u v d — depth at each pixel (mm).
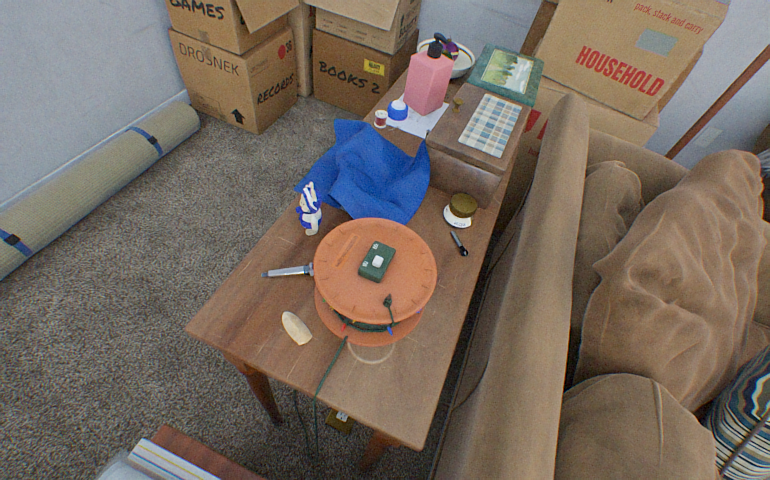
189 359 1229
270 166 1821
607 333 562
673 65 1046
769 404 587
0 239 1241
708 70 1757
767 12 1545
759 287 1066
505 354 529
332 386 516
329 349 547
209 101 1891
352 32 1849
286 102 2051
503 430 448
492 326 998
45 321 1234
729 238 709
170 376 1190
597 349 589
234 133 1924
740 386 645
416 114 947
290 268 602
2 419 1057
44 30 1293
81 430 1065
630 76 1121
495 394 496
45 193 1357
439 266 668
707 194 746
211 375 1204
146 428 1089
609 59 1129
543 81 1260
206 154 1804
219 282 1412
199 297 1362
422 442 491
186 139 1852
